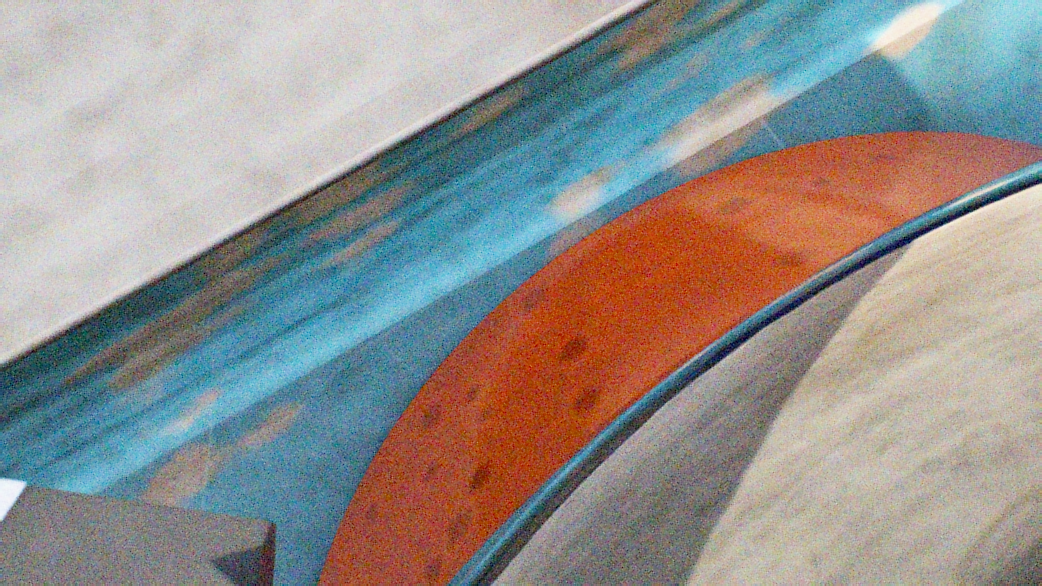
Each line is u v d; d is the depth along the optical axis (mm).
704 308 142
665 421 93
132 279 149
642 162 157
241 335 159
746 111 158
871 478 79
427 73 150
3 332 148
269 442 155
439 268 156
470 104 153
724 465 85
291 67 147
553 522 92
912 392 82
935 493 76
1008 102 163
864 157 155
